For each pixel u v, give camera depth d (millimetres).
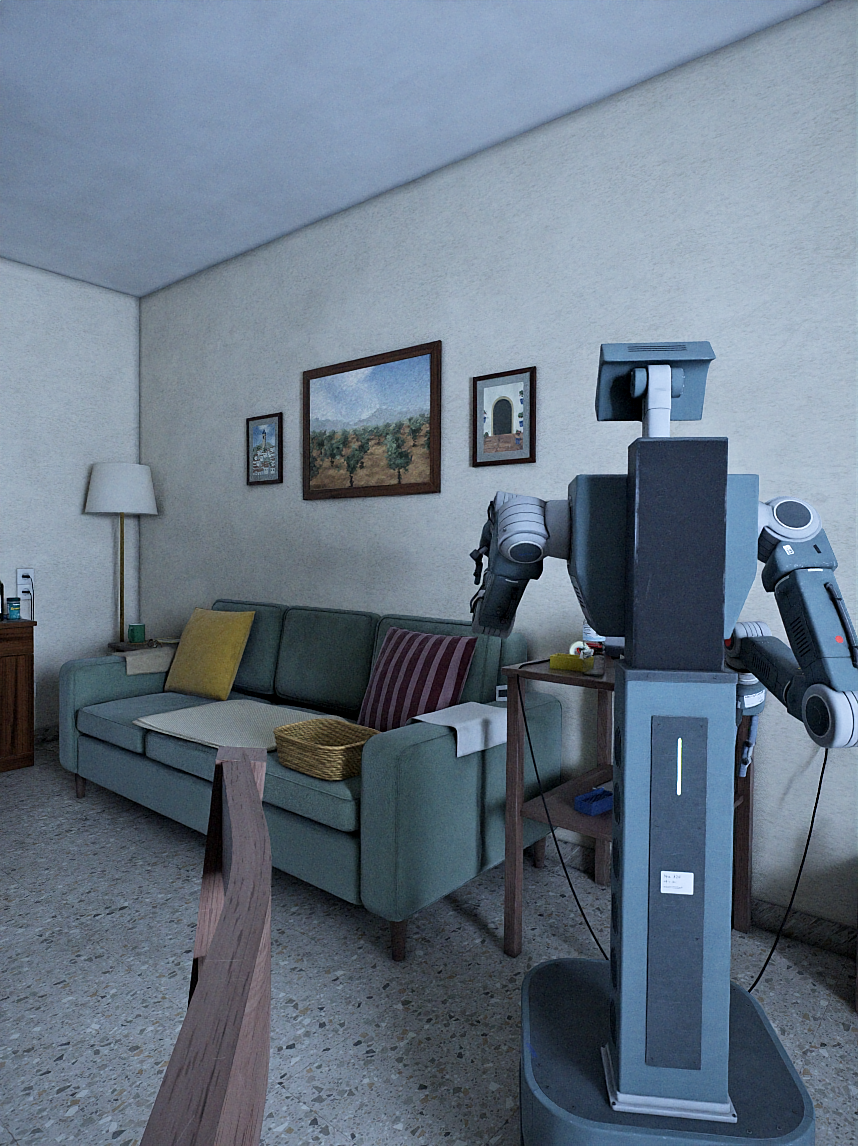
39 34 2088
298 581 3378
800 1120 1042
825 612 1121
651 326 2260
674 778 1045
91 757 2884
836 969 1863
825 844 1960
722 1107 1046
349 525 3151
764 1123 1036
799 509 1205
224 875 446
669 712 1045
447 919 2094
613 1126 1029
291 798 2045
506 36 2076
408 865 1818
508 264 2602
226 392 3733
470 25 2033
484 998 1727
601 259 2367
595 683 1724
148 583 4264
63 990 1740
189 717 2646
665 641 1058
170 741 2478
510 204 2593
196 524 3928
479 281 2686
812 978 1822
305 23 2033
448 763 1931
